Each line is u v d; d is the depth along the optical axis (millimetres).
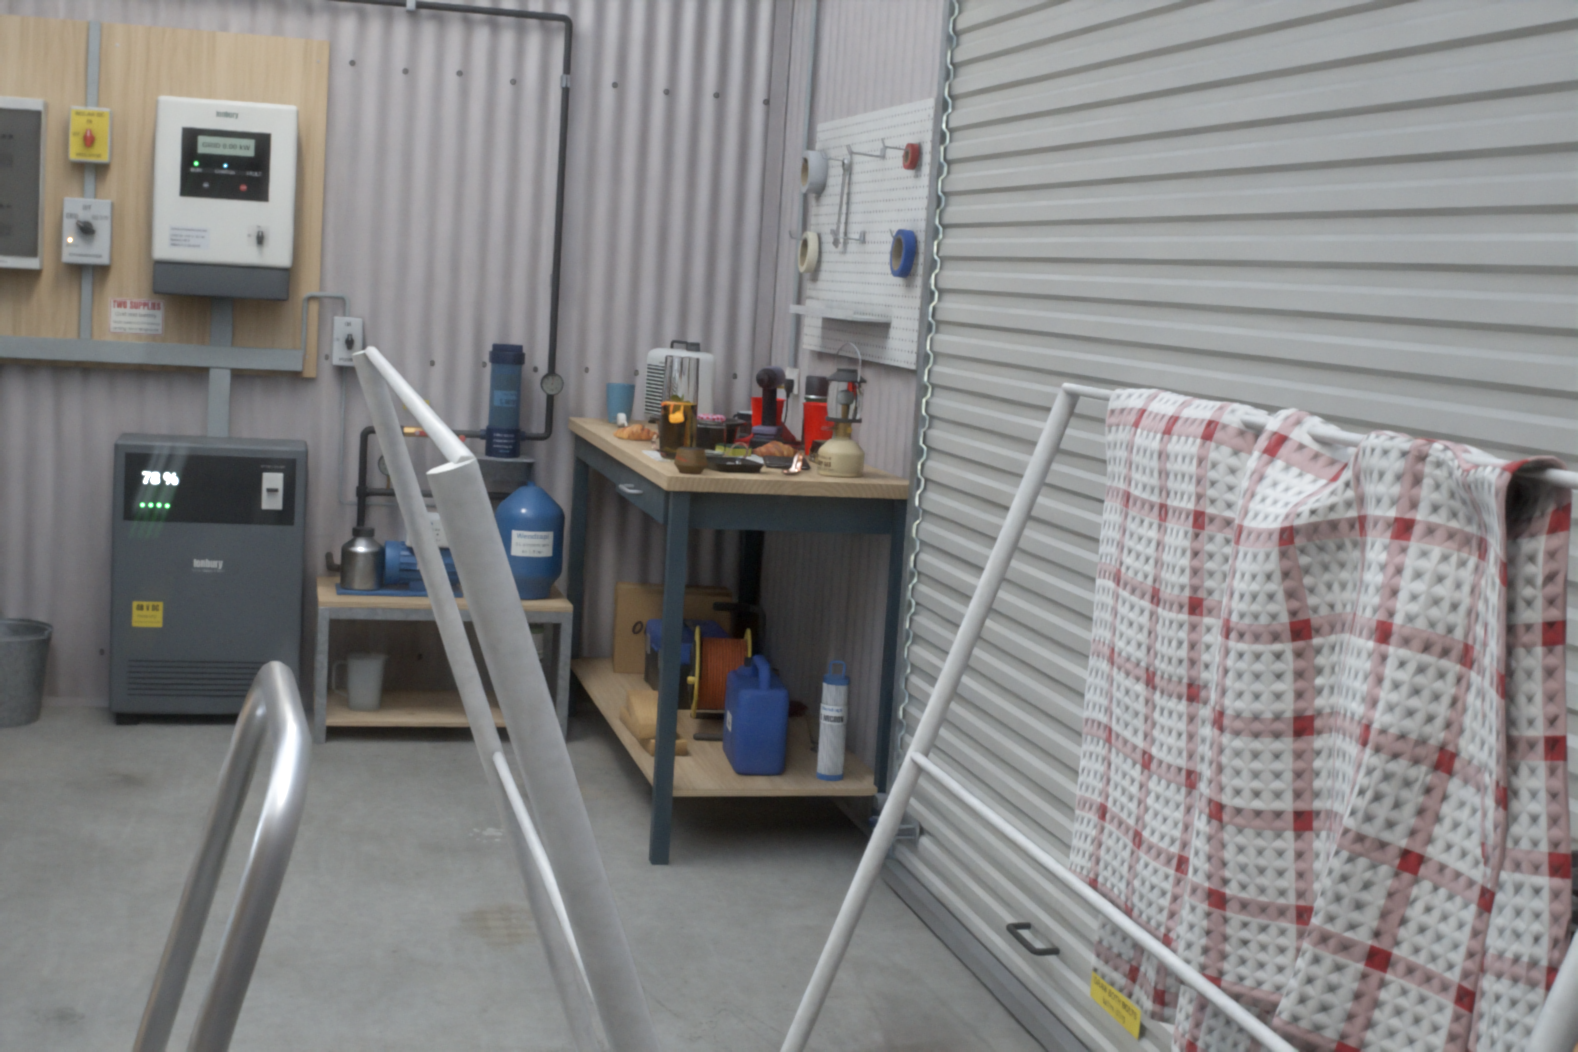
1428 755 802
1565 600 732
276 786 1151
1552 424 2186
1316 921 816
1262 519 898
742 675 4695
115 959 3604
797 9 5742
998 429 3883
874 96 4920
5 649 5183
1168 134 3184
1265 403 2832
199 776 4896
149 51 5334
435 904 4048
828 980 1209
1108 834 1080
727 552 5980
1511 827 754
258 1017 3381
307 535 5640
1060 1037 3407
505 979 3649
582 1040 1173
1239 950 925
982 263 4033
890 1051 3425
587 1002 3562
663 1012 3539
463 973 3665
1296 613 885
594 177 5724
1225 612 921
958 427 4144
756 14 5781
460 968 3690
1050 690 3609
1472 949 777
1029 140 3768
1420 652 800
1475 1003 777
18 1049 3168
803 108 5634
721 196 5829
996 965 3757
